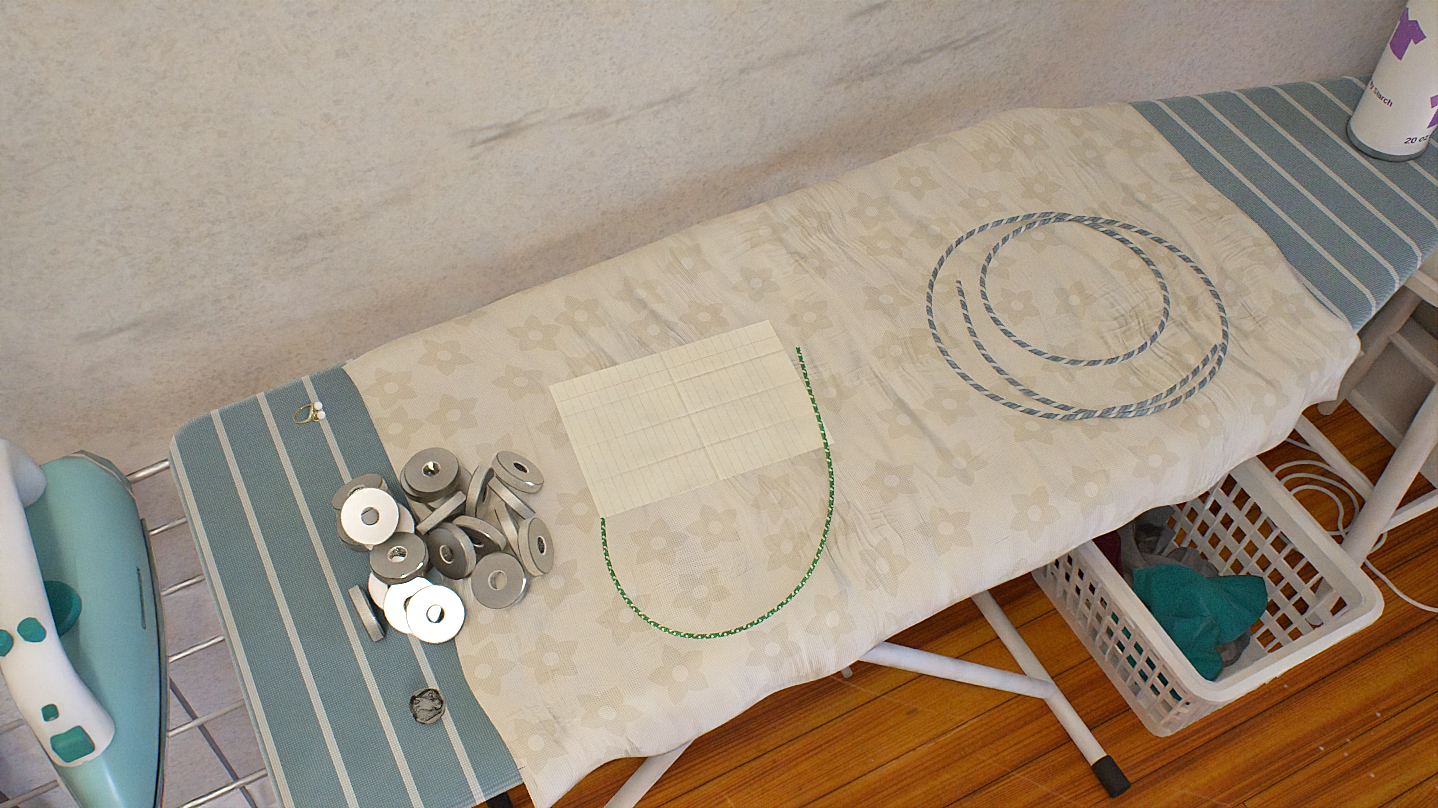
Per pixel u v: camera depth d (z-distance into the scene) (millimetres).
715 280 1055
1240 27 1355
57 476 876
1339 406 2090
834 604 877
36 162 843
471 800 815
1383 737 1759
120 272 934
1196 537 1849
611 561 902
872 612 885
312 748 826
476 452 958
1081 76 1290
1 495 788
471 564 869
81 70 813
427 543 883
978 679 1577
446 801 808
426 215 1028
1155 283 1048
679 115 1077
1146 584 1705
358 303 1062
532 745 824
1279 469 2014
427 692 843
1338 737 1760
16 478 840
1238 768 1736
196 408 1063
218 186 920
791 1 1043
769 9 1038
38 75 803
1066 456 946
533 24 945
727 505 928
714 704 859
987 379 992
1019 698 1800
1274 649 1839
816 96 1136
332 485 945
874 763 1747
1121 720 1779
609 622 873
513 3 924
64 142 842
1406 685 1804
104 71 820
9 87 800
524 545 861
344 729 833
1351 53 1493
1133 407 966
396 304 1083
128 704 808
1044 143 1144
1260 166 1130
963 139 1148
